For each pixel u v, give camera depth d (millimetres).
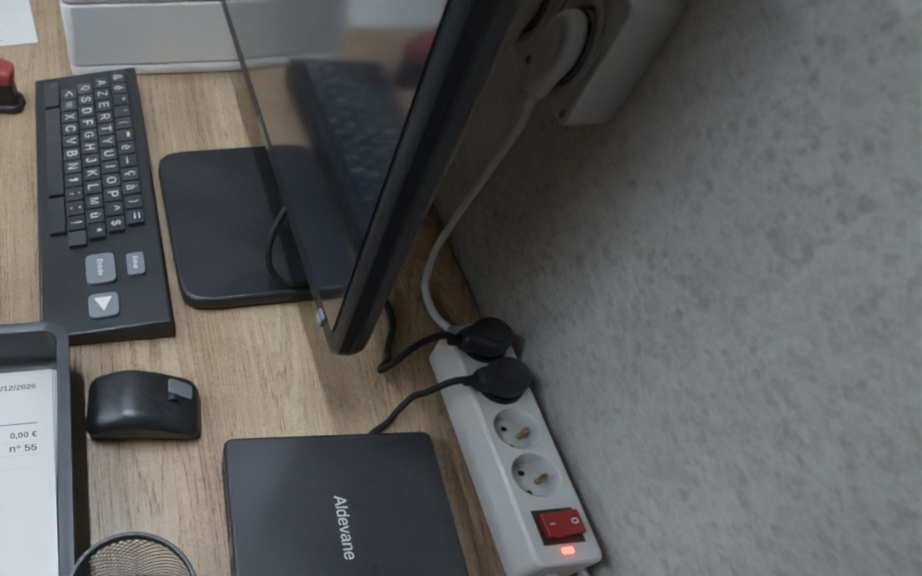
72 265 541
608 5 339
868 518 266
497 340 457
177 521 448
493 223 523
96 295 519
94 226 555
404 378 514
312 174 394
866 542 268
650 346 372
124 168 588
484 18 221
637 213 373
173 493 459
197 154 617
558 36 355
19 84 685
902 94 241
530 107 397
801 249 283
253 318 539
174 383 472
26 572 419
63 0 625
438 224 601
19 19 742
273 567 398
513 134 416
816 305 279
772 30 286
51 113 633
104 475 464
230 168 609
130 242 550
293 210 446
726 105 311
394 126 274
